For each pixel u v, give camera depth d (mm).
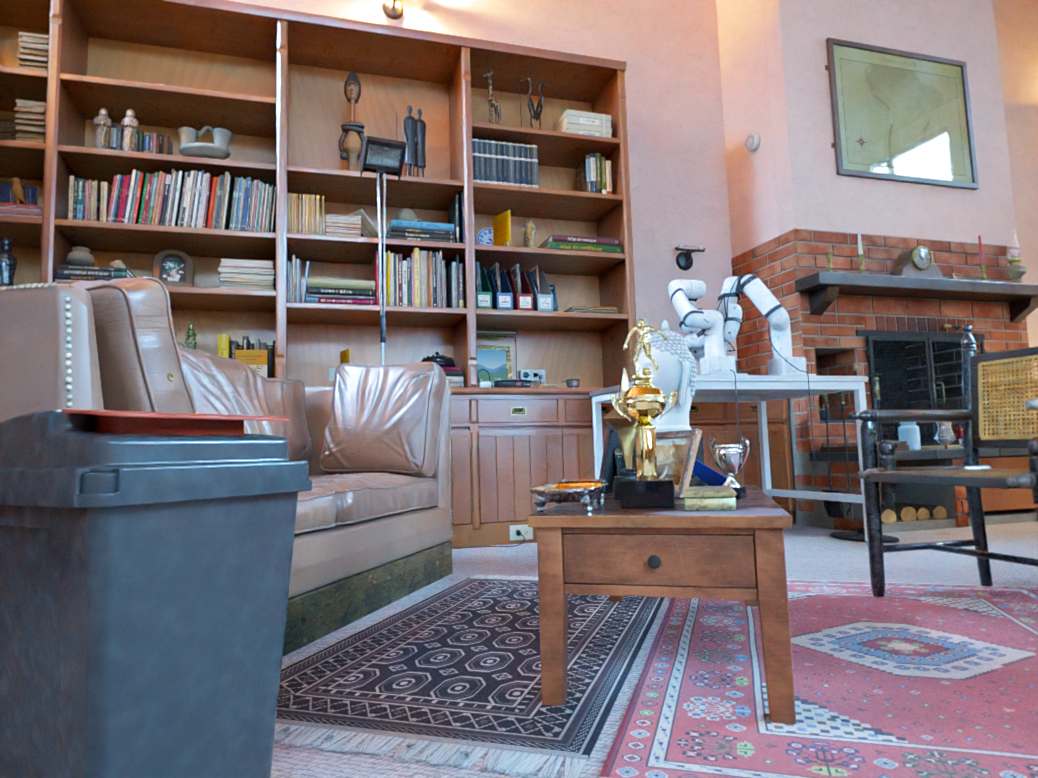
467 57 3542
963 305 4094
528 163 3662
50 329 1051
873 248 3940
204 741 737
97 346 1180
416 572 2227
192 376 2043
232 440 778
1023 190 5191
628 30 4314
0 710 786
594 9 4257
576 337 3985
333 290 3249
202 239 3169
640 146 4252
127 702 668
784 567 1091
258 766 796
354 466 2400
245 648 780
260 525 796
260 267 3169
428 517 2340
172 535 706
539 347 3912
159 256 3146
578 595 2061
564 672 1187
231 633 764
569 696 1216
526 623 1742
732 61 4358
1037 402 1459
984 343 4113
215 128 3214
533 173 3663
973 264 4151
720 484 1587
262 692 800
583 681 1292
